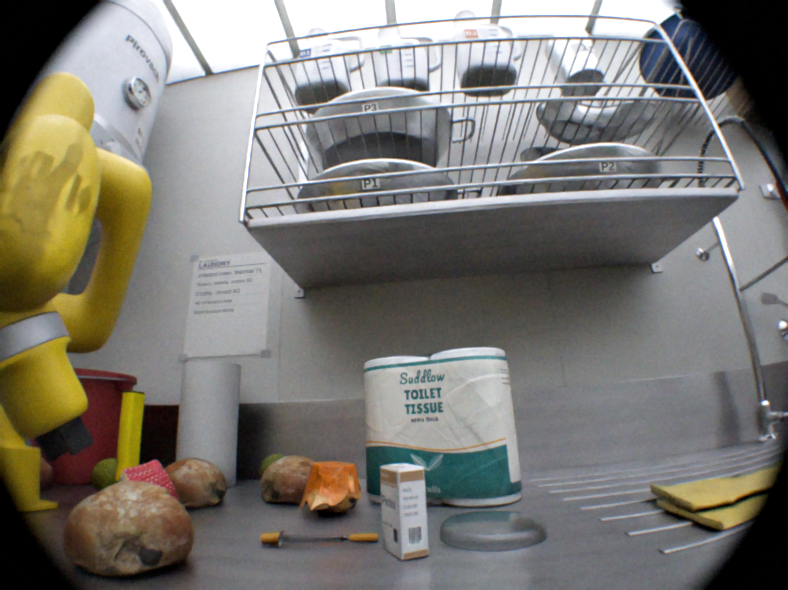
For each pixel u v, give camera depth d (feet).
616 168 1.938
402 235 2.077
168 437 2.566
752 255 2.588
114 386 2.169
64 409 0.741
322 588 0.746
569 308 2.618
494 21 3.353
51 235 0.683
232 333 2.800
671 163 2.891
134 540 0.766
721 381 2.310
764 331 2.409
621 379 2.437
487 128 3.146
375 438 1.670
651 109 2.140
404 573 0.819
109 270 1.437
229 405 2.218
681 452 2.213
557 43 2.537
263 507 1.571
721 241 2.388
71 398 0.760
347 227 1.966
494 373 1.578
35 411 0.706
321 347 2.707
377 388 1.722
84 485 1.916
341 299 2.803
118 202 1.356
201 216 3.158
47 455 0.787
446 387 1.590
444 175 2.168
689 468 1.685
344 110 2.241
